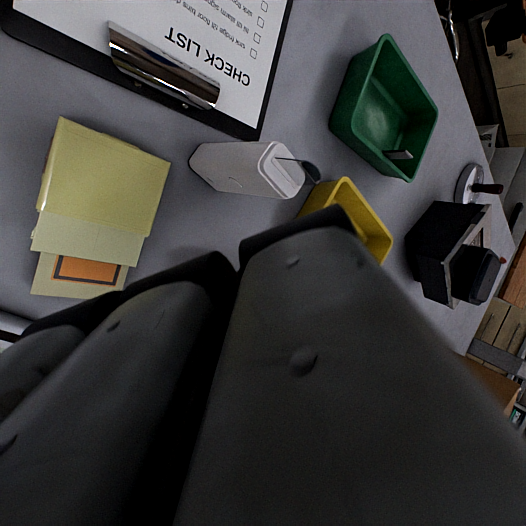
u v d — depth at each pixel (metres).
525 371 0.990
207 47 0.262
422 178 0.560
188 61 0.256
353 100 0.342
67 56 0.210
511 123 2.378
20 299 0.236
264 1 0.281
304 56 0.330
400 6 0.397
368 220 0.431
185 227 0.302
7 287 0.229
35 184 0.222
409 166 0.452
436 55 0.476
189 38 0.252
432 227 0.563
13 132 0.207
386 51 0.348
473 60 2.042
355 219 0.451
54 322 0.065
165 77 0.238
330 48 0.348
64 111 0.220
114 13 0.218
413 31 0.427
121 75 0.232
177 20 0.243
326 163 0.397
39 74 0.206
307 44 0.328
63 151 0.190
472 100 2.195
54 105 0.215
